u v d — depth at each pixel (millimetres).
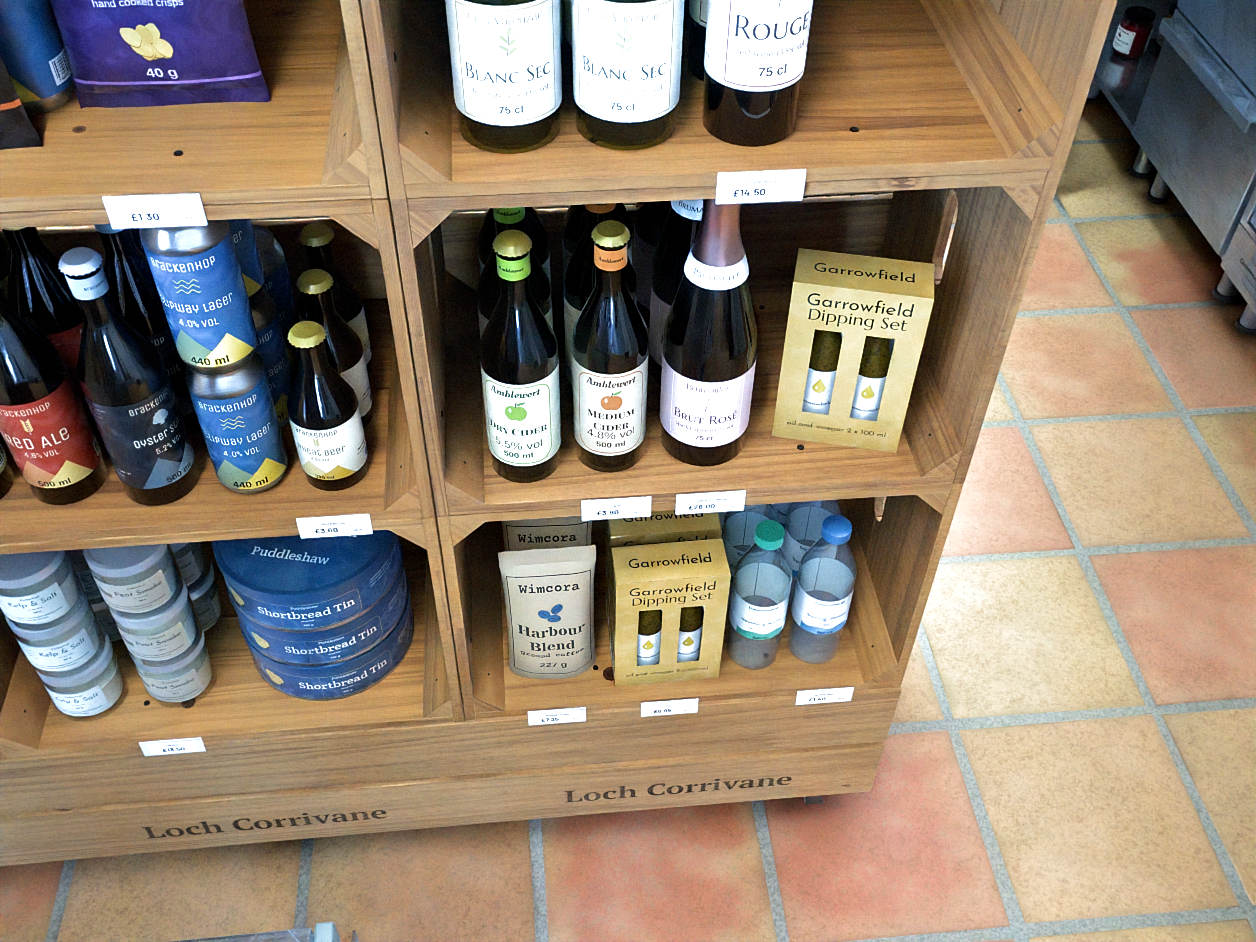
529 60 870
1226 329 2434
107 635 1362
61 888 1606
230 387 1052
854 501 1556
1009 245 1022
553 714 1406
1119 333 2421
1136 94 2792
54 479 1111
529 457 1140
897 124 960
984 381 1097
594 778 1518
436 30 1029
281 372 1168
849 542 1552
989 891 1622
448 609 1256
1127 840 1676
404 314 977
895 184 936
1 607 1246
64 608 1257
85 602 1295
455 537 1178
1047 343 2397
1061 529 2063
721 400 1122
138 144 921
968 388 1134
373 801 1504
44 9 907
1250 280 2278
